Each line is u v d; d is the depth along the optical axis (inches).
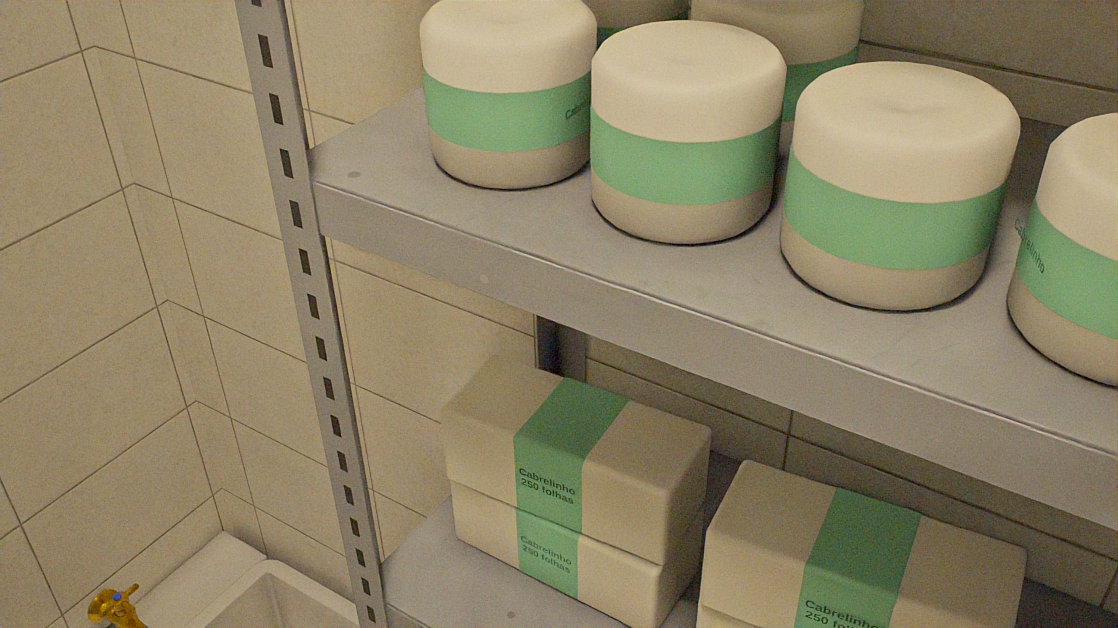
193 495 69.04
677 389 42.02
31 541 59.04
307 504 65.27
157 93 51.78
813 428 39.07
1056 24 27.40
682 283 22.37
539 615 35.72
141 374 62.04
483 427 33.79
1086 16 26.91
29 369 55.42
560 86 24.43
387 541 61.92
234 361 61.21
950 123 19.75
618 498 32.26
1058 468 18.66
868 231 20.27
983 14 28.28
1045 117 28.74
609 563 33.93
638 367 42.62
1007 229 23.95
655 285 22.32
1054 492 18.95
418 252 25.57
